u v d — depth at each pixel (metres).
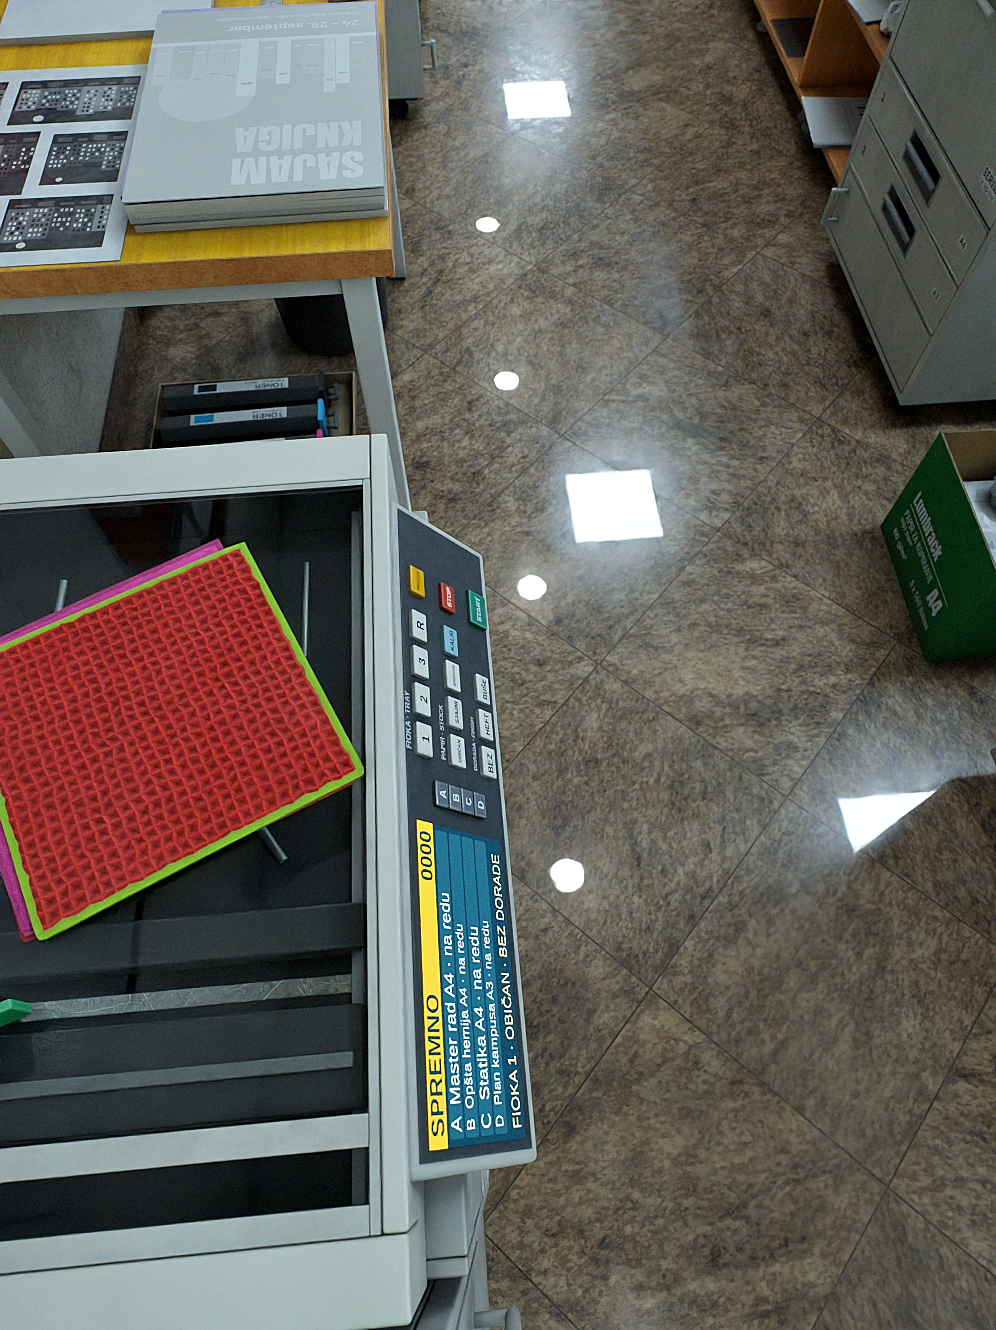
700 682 1.532
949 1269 1.114
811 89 2.295
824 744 1.473
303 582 0.689
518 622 1.595
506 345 1.953
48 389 1.520
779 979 1.288
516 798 1.428
